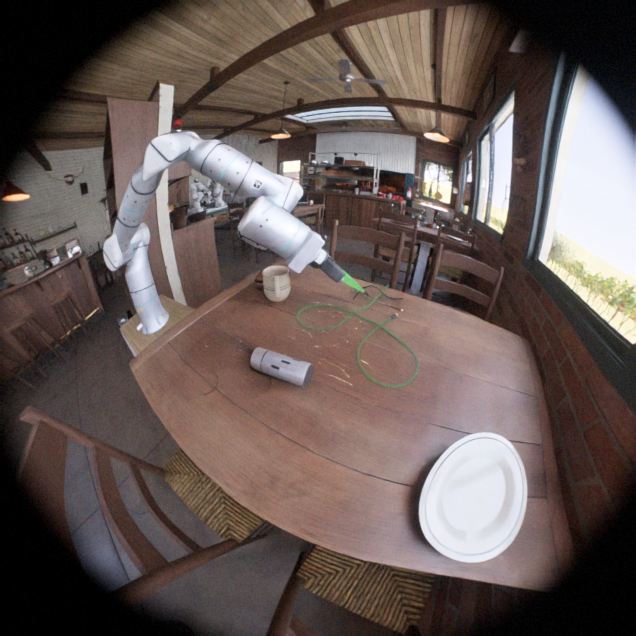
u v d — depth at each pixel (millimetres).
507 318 913
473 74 603
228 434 311
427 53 566
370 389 421
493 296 771
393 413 373
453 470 242
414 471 266
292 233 449
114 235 317
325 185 6329
